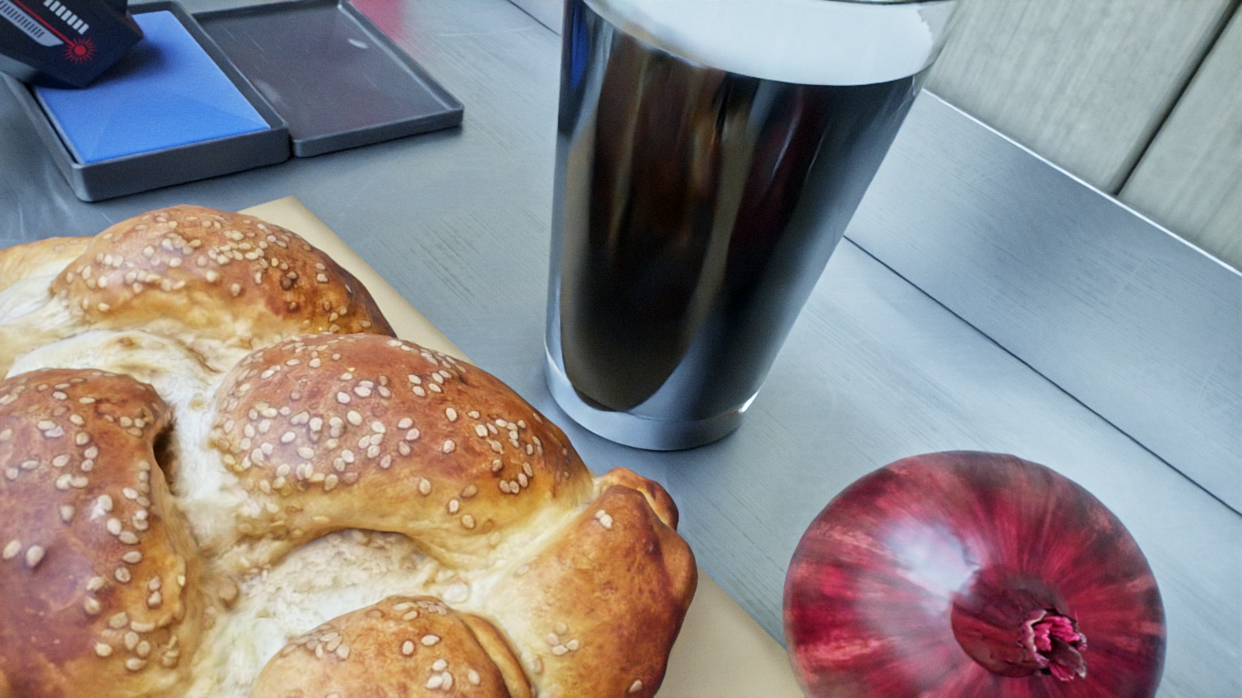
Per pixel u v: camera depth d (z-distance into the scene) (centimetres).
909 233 37.1
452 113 40.4
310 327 24.1
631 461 29.3
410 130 39.7
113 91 36.8
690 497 28.7
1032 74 32.1
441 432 20.0
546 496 21.2
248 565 19.6
